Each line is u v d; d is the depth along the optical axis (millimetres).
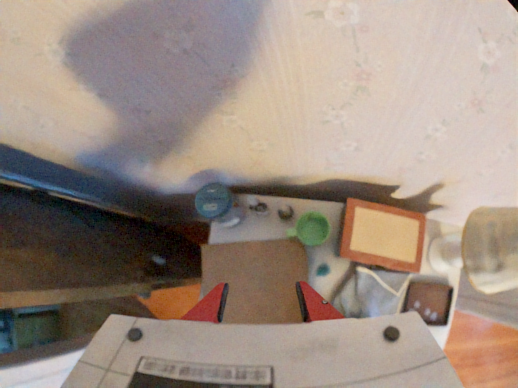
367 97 200
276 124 316
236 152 440
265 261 607
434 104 154
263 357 57
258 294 606
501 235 152
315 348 57
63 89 203
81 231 623
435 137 213
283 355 56
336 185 538
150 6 104
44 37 96
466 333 799
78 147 413
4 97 162
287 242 583
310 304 103
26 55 108
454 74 92
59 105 240
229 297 638
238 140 387
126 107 281
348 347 55
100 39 133
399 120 218
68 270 372
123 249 681
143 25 128
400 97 174
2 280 211
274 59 178
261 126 328
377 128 256
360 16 90
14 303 219
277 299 585
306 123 297
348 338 58
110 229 820
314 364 52
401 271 467
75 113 274
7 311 1845
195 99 269
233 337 65
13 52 90
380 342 53
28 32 76
